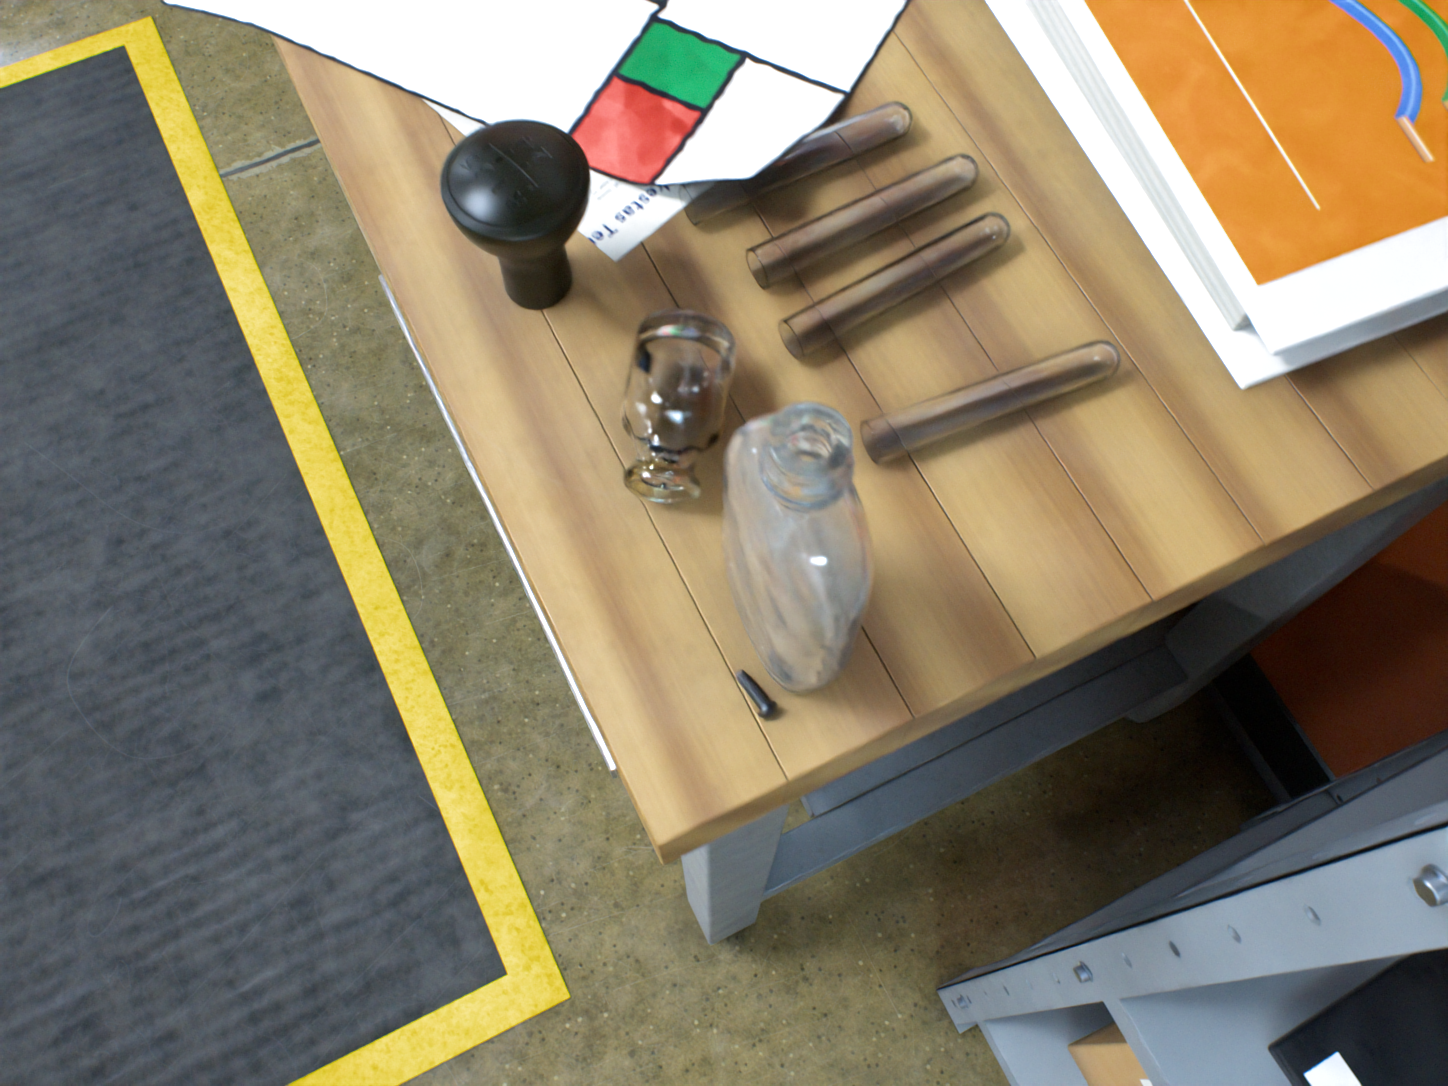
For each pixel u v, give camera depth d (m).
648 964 1.234
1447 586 0.951
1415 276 0.442
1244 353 0.460
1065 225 0.485
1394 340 0.465
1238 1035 0.726
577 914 1.253
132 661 1.343
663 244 0.482
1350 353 0.463
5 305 1.516
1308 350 0.460
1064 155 0.498
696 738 0.407
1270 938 0.511
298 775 1.295
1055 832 1.284
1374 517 0.824
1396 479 0.443
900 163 0.497
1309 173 0.454
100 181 1.587
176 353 1.490
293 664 1.341
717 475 0.444
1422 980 0.723
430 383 0.890
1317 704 1.179
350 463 1.447
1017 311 0.470
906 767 1.114
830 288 0.474
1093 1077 1.054
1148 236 0.480
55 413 1.459
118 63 1.661
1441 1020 0.715
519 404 0.455
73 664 1.341
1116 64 0.467
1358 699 1.116
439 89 0.510
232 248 1.554
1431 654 1.001
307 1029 1.201
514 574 1.394
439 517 1.420
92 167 1.596
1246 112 0.461
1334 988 0.735
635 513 0.438
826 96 0.507
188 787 1.290
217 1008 1.208
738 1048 1.205
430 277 0.476
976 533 0.435
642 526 0.436
